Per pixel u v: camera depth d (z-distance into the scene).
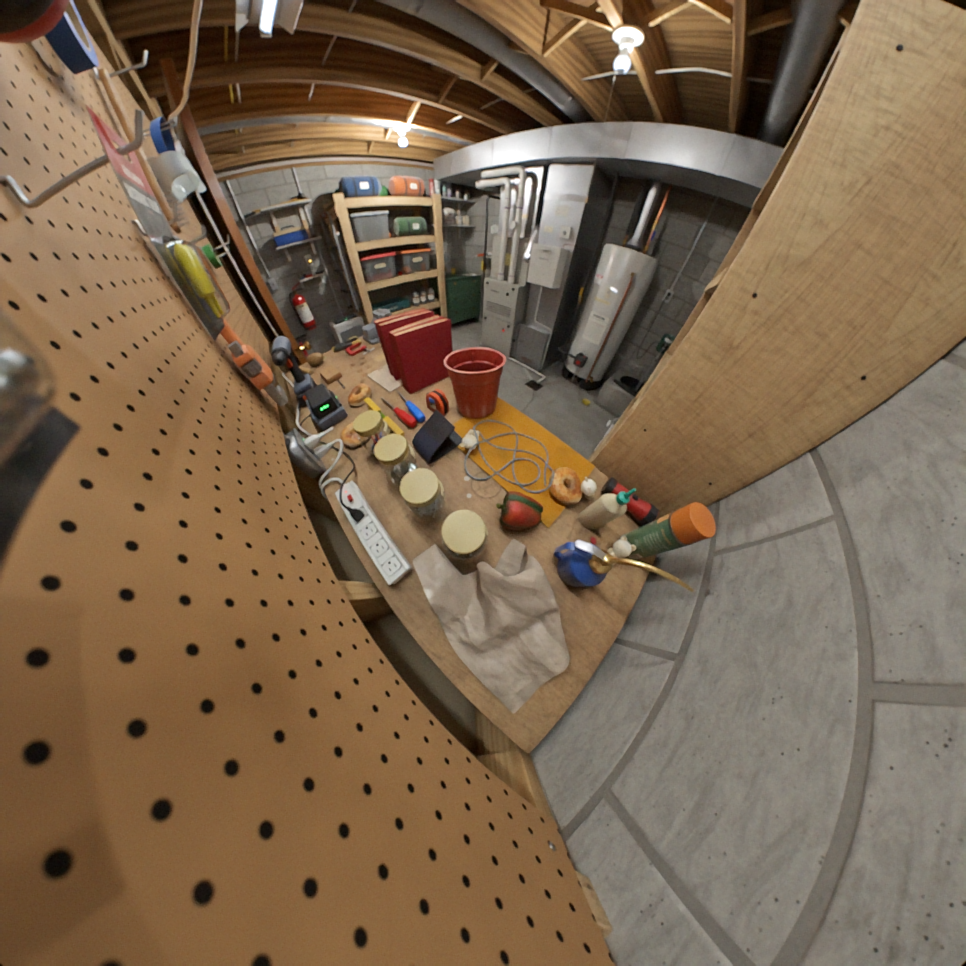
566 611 0.333
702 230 0.746
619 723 0.165
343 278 1.695
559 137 0.585
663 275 1.187
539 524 0.429
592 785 0.110
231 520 0.101
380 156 0.949
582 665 0.278
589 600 0.343
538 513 0.378
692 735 0.091
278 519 0.162
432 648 0.293
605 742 0.153
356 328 1.981
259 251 0.968
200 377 0.124
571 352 1.995
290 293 1.375
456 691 0.430
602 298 1.375
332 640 0.119
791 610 0.092
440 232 1.662
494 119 0.570
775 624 0.099
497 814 0.062
